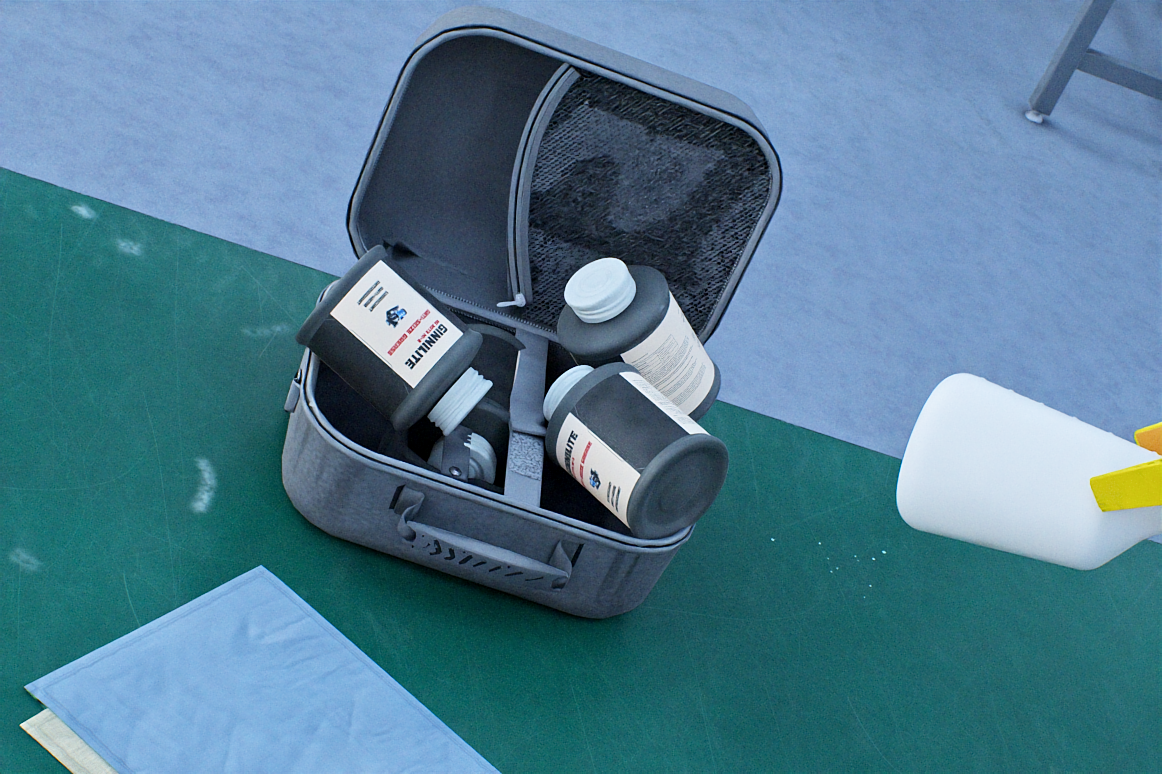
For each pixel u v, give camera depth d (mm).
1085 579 2135
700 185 1888
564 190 1891
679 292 1940
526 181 1884
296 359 1953
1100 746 1953
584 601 1799
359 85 4033
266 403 1894
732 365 3790
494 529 1763
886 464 2160
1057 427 1522
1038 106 4919
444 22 1840
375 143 1863
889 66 4888
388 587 1779
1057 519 1502
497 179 1962
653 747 1751
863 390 3879
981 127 4825
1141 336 4384
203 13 4025
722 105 1860
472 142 1945
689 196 1967
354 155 3855
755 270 4047
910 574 2041
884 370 3952
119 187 3542
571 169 1950
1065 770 1911
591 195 1893
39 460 1744
